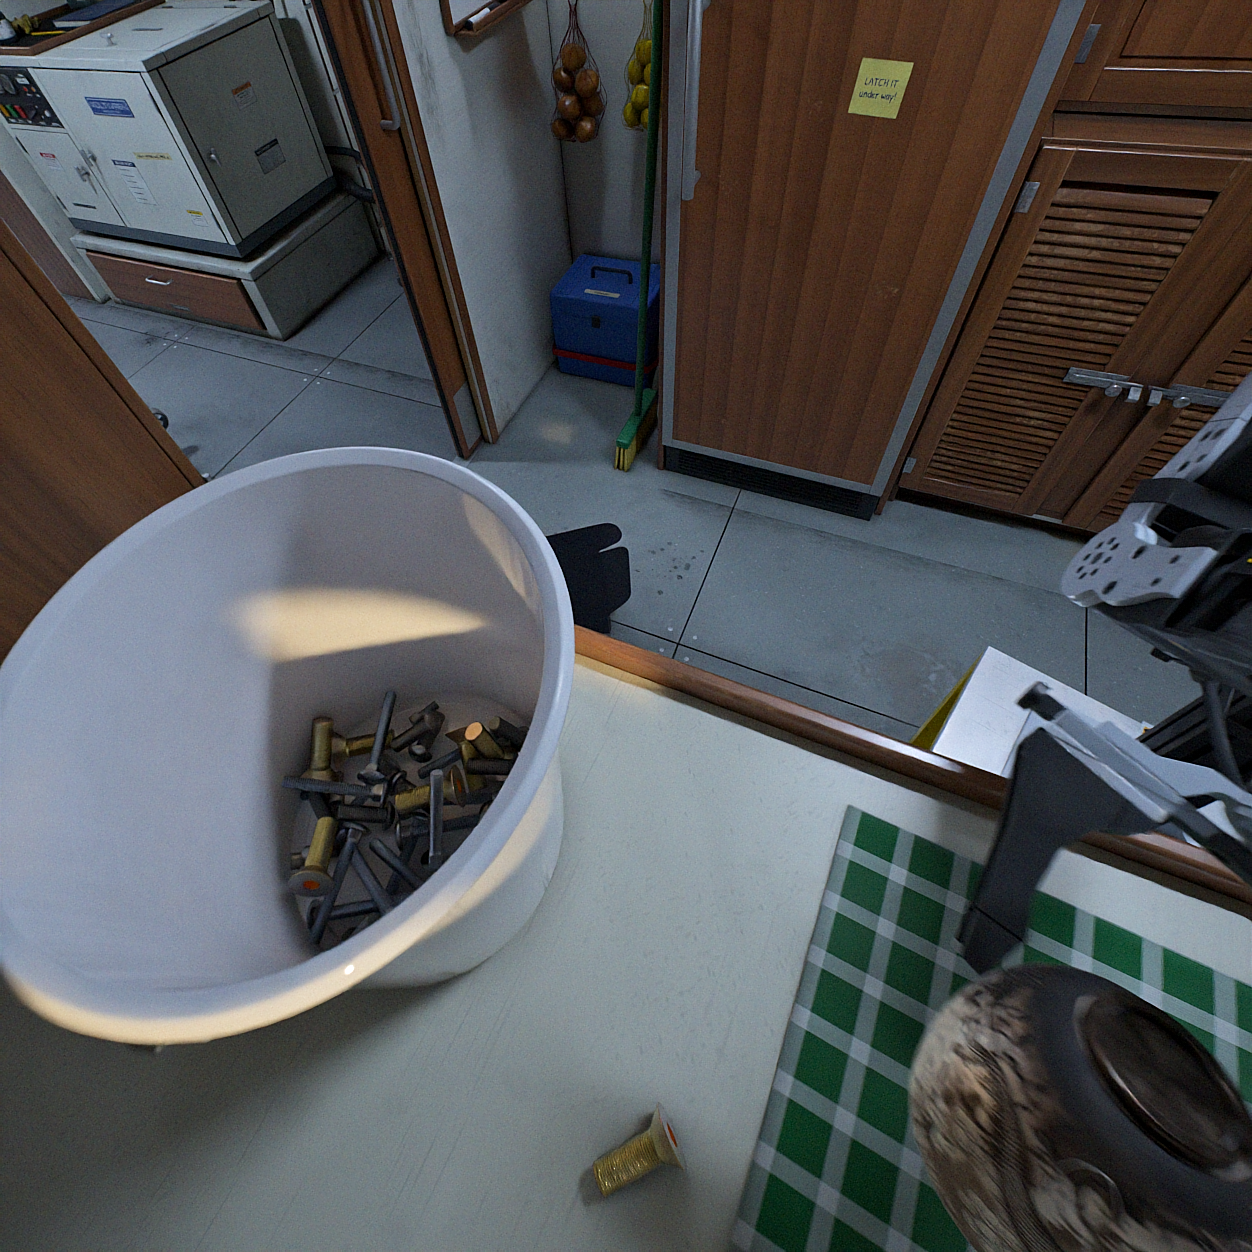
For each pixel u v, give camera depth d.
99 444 0.588
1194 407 1.263
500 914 0.365
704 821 0.481
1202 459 0.387
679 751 0.514
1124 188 1.119
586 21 1.678
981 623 1.528
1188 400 1.225
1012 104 0.965
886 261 1.205
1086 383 1.312
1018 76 0.940
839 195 1.156
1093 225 1.122
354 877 0.480
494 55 1.555
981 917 0.223
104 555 0.347
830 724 0.491
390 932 0.221
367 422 2.228
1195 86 1.013
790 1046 0.394
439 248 1.587
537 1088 0.397
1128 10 0.985
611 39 1.684
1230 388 1.214
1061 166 1.077
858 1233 0.345
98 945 0.263
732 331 1.454
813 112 1.080
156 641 0.380
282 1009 0.213
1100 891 0.428
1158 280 1.143
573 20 1.689
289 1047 0.424
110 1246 0.375
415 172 1.454
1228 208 1.027
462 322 1.742
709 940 0.435
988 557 1.636
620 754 0.518
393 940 0.220
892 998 0.404
